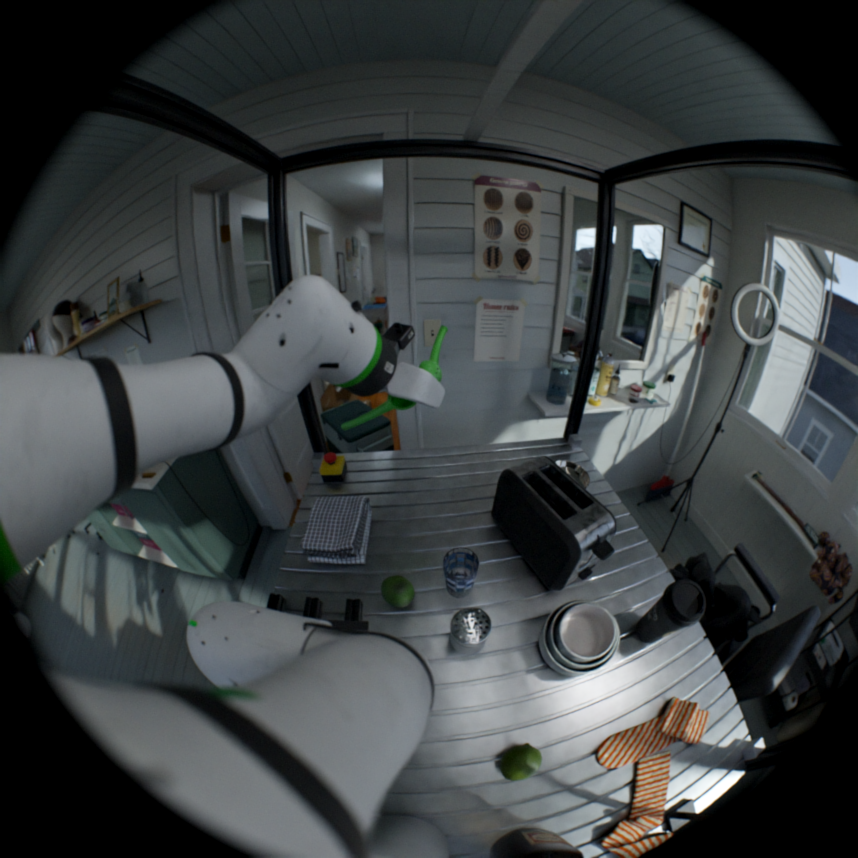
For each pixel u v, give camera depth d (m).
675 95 0.343
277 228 0.522
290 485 1.770
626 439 1.621
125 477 0.104
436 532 0.666
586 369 0.841
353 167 1.683
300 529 0.645
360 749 0.058
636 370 1.365
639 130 0.663
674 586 0.336
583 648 0.361
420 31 0.311
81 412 0.065
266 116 0.515
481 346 1.185
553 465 0.611
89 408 0.072
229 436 0.233
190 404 0.173
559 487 0.606
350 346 0.309
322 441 0.873
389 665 0.153
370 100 0.580
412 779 0.187
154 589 0.945
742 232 0.838
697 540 1.383
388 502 0.747
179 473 0.886
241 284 1.111
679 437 1.570
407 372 0.431
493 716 0.294
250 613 0.224
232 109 0.434
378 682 0.122
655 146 0.699
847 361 0.361
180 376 0.168
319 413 2.348
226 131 0.213
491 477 0.837
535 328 1.180
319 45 0.291
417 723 0.115
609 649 0.336
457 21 0.260
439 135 0.711
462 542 0.636
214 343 0.990
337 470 0.785
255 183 1.125
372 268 6.753
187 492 0.904
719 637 0.490
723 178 0.725
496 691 0.336
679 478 1.729
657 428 1.632
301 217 1.943
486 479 0.830
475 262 0.996
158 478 0.740
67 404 0.054
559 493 0.534
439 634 0.444
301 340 0.260
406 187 0.798
